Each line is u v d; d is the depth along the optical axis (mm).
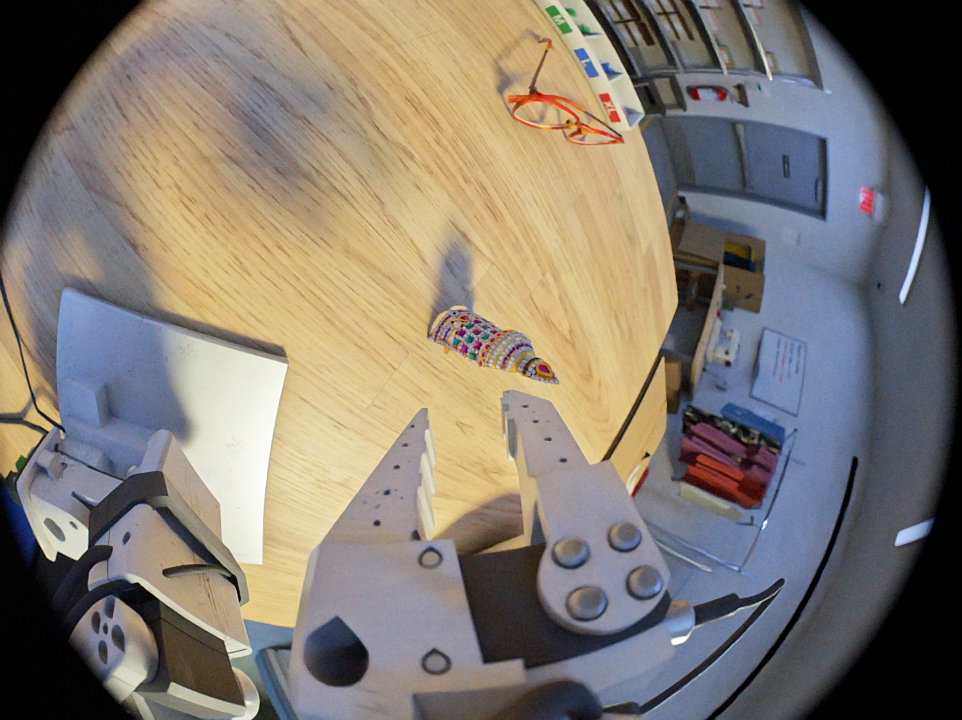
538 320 262
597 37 171
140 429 83
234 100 74
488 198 193
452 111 153
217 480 122
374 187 145
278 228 122
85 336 52
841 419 1046
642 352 459
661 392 600
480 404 248
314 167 121
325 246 141
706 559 1429
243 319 124
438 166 163
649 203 355
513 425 97
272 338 137
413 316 188
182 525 56
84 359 53
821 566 607
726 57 715
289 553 171
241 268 116
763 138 1286
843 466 866
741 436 1350
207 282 105
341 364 167
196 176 81
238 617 51
